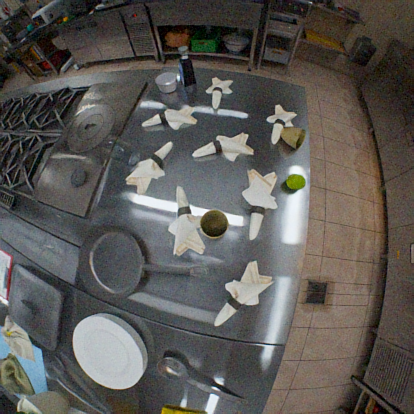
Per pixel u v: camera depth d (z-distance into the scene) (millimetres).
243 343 450
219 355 440
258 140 646
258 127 664
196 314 483
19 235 559
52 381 378
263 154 628
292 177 547
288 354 1099
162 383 409
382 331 897
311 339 1123
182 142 652
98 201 596
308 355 1079
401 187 1107
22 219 584
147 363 432
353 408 815
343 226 1389
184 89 740
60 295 461
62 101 766
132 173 598
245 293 468
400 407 418
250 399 382
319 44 1578
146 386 404
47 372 367
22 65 2124
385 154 1341
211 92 720
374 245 1317
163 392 397
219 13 1333
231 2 1182
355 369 970
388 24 1064
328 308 1192
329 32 1553
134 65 2128
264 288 483
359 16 1174
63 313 475
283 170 608
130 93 742
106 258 536
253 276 505
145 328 470
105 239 555
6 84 2621
